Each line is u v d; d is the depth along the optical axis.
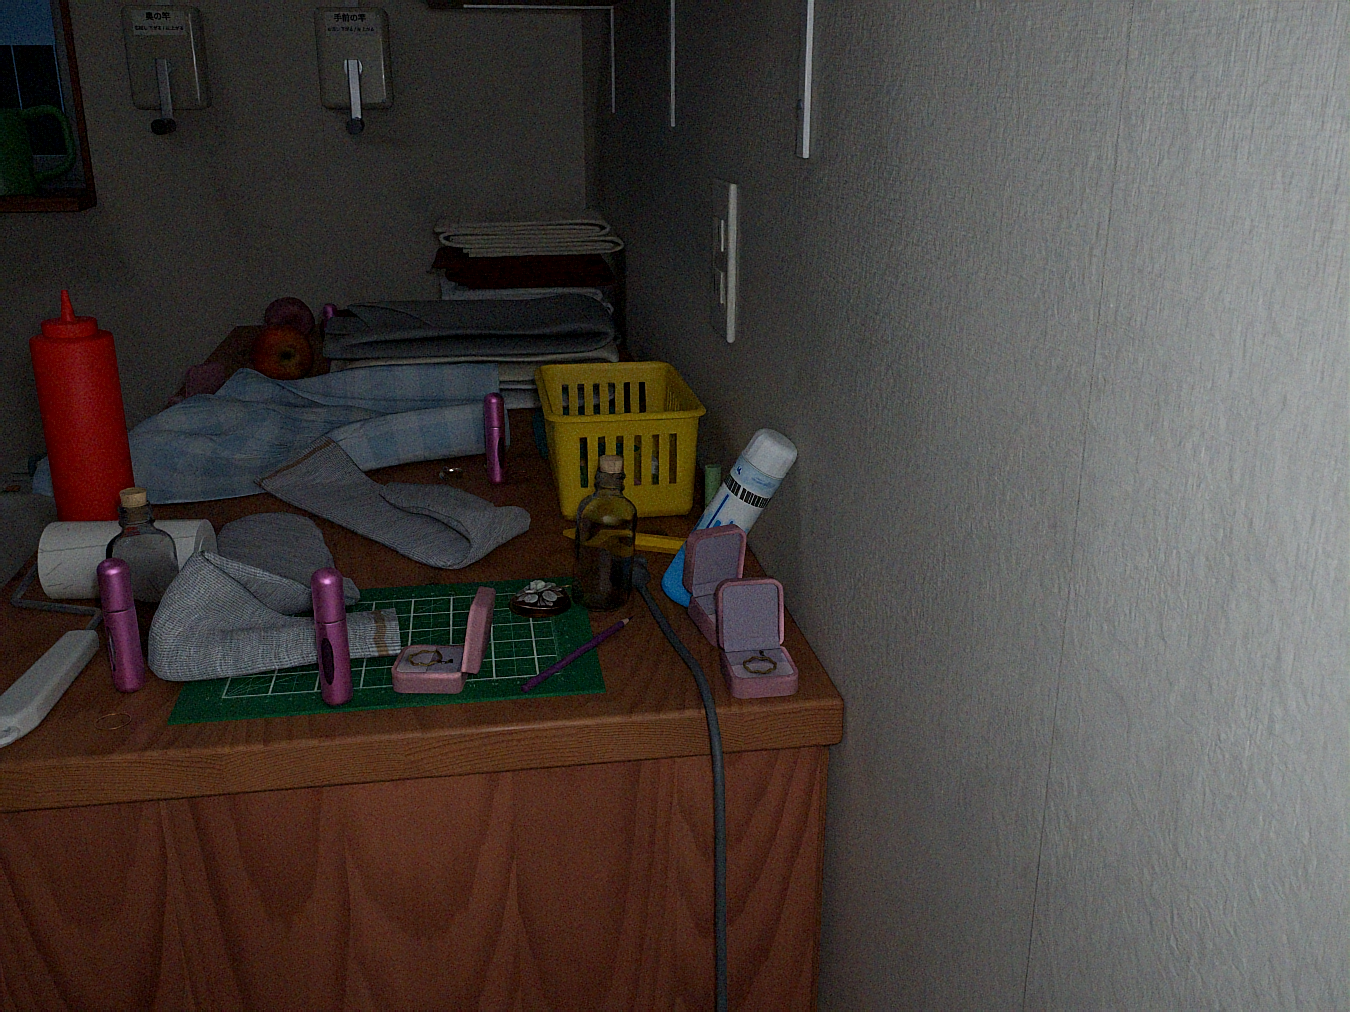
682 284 1.206
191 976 0.717
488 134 2.080
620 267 1.692
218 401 1.179
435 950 0.737
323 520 1.007
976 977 0.545
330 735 0.679
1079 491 0.428
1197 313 0.353
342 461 1.091
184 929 0.706
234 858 0.697
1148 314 0.379
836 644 0.737
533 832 0.723
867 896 0.701
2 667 0.756
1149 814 0.393
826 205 0.711
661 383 1.149
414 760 0.687
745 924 0.767
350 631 0.756
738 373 0.971
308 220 2.078
